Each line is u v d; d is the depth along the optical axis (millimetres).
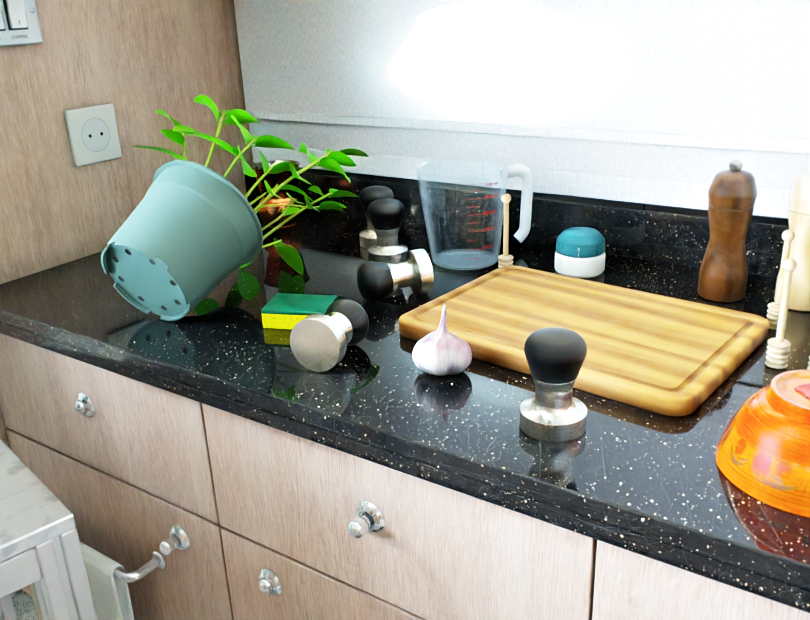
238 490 900
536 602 697
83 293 1096
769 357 795
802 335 862
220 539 957
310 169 1454
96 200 1259
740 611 584
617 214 1114
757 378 775
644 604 631
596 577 650
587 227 1077
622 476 633
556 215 1168
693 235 1063
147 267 932
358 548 812
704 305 905
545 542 669
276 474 850
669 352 797
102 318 1006
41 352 1055
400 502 754
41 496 804
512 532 686
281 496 858
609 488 619
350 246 1241
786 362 789
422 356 794
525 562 689
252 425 846
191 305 954
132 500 1046
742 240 938
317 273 1128
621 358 789
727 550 558
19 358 1096
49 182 1188
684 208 1092
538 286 987
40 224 1188
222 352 892
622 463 650
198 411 894
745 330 843
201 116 1402
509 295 963
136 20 1260
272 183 1323
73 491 1134
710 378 742
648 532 590
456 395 772
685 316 879
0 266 1148
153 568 1041
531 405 704
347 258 1186
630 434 691
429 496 729
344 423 741
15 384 1129
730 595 585
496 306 932
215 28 1393
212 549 972
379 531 780
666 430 694
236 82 1455
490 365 829
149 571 1036
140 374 912
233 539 938
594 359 790
